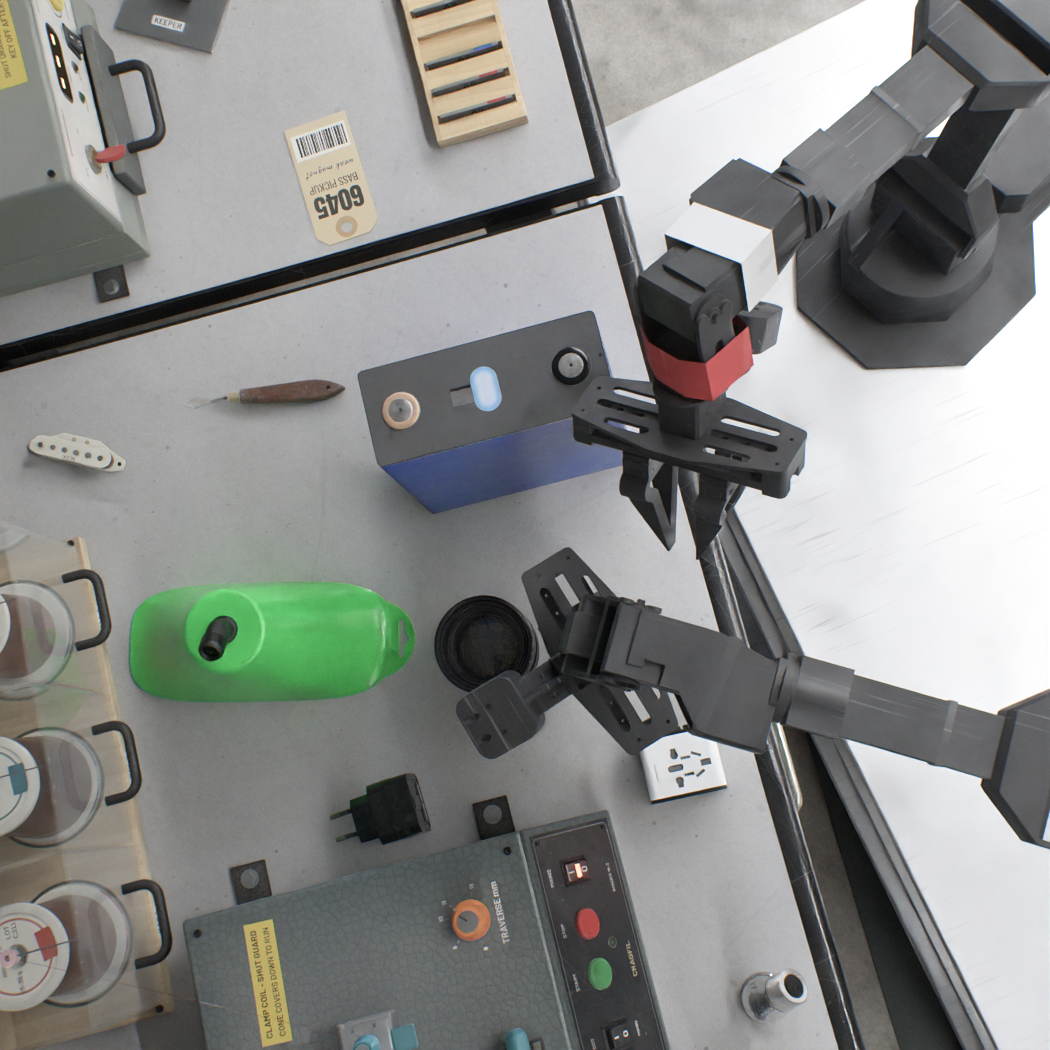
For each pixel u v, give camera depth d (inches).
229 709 53.30
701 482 42.03
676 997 50.10
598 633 42.77
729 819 50.76
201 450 54.89
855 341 58.76
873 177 40.87
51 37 51.67
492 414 45.54
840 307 59.03
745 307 39.67
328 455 54.32
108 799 50.92
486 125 54.95
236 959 48.20
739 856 50.55
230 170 56.43
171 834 52.85
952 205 52.40
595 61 88.17
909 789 56.31
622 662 41.32
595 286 54.15
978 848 55.74
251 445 54.71
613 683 42.04
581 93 55.35
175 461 54.94
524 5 56.09
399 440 45.75
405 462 45.80
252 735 53.06
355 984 47.65
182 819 52.88
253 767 52.88
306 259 55.56
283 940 48.12
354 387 54.60
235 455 54.72
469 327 54.46
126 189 55.25
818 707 41.26
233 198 56.25
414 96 56.05
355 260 56.18
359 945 47.82
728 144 60.93
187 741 53.29
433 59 55.57
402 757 52.33
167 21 57.43
